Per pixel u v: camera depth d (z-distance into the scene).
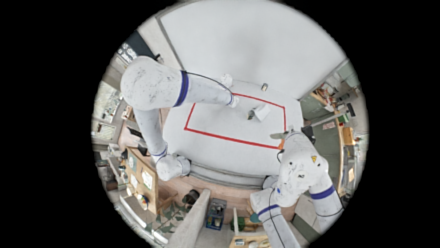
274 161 0.702
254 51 0.490
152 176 0.634
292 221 0.871
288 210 1.036
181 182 1.283
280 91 0.904
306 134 0.216
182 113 0.833
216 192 1.259
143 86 0.078
